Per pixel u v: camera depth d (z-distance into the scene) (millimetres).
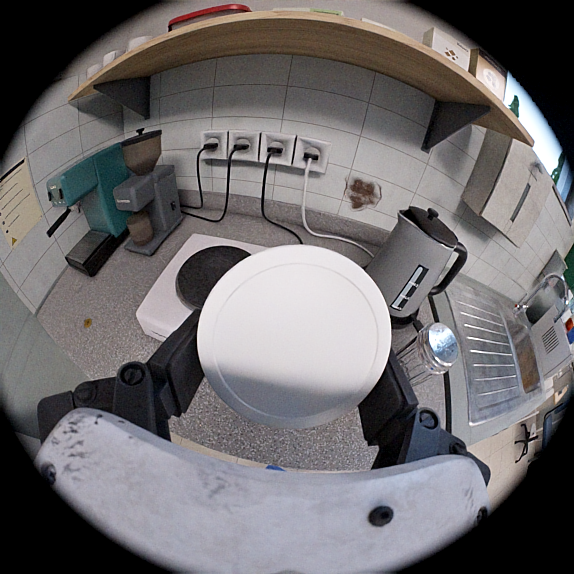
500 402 252
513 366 328
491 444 646
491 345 387
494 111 92
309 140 399
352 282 68
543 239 291
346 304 68
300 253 67
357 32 92
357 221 551
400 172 431
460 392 294
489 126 160
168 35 83
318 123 391
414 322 364
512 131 93
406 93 259
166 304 294
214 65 275
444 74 101
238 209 594
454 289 522
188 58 217
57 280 342
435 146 336
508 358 351
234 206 588
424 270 295
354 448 236
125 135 427
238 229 550
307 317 68
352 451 233
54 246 307
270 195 577
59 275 349
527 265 417
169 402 55
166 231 482
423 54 80
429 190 436
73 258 332
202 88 332
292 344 68
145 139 277
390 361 72
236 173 537
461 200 412
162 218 448
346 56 201
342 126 384
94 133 292
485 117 139
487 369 332
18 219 135
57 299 300
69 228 356
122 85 208
